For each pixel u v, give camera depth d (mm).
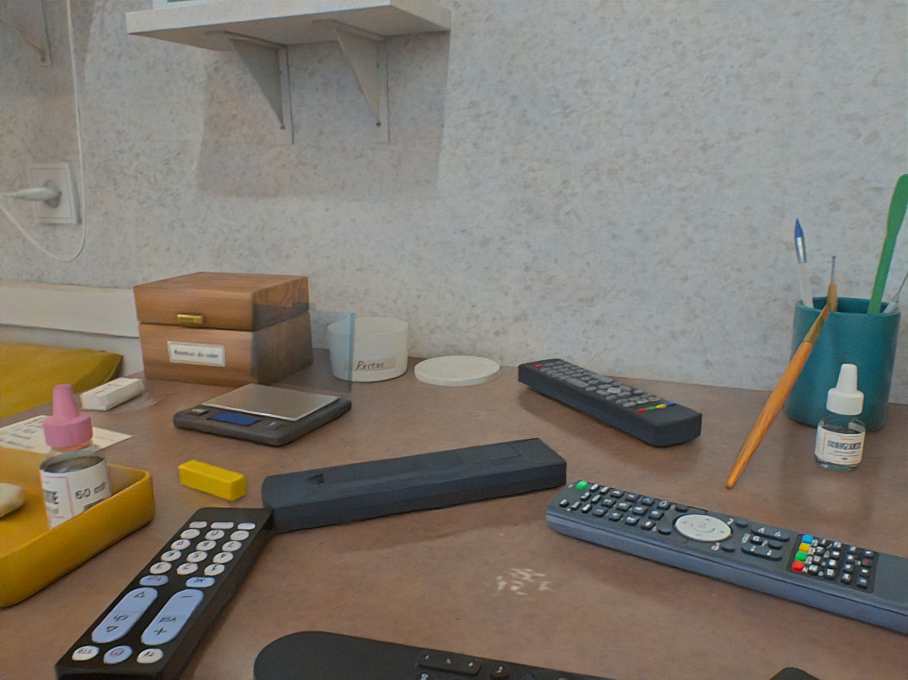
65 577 406
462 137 784
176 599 348
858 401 514
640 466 541
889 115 631
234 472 506
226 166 911
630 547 414
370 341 747
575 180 748
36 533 450
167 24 729
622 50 701
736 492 497
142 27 741
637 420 582
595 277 764
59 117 997
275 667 310
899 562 371
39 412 682
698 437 596
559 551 425
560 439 596
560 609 370
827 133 652
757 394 702
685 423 570
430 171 807
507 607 373
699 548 388
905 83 621
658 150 710
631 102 709
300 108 851
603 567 408
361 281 875
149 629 326
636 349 766
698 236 715
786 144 667
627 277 752
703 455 559
